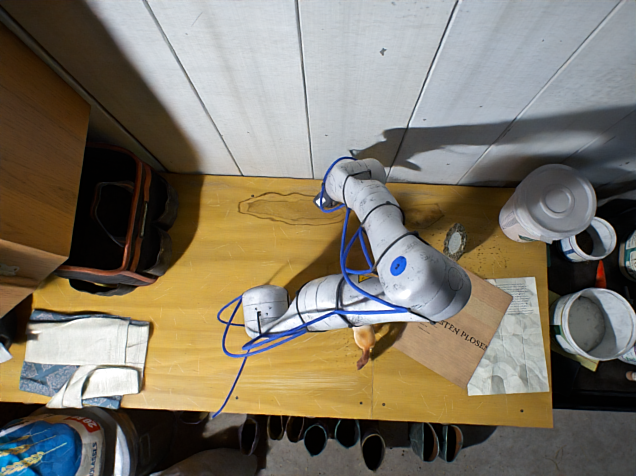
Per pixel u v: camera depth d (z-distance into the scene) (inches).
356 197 31.69
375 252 26.87
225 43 27.58
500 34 25.56
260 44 27.51
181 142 43.23
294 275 49.86
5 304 31.13
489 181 50.24
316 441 78.30
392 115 35.86
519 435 79.99
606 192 52.08
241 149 44.28
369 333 43.86
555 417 80.50
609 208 58.40
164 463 79.36
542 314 49.05
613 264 53.49
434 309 24.29
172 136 41.92
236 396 47.67
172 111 36.89
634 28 24.62
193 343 48.63
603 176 47.03
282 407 47.47
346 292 29.24
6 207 27.27
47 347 48.12
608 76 29.20
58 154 32.16
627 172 45.94
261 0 23.77
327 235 50.62
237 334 48.78
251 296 36.67
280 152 44.57
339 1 23.58
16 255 29.19
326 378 47.96
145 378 48.02
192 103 35.37
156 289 49.64
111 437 58.74
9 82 27.06
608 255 53.68
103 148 41.82
